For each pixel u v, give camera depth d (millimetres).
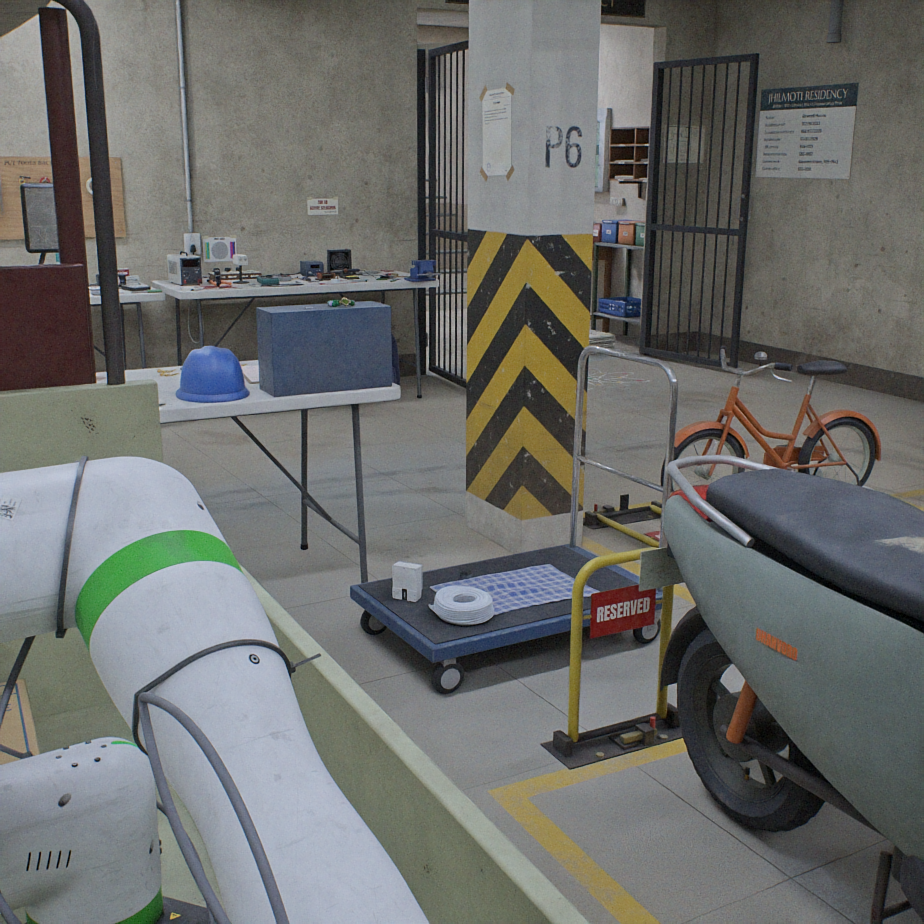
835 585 2105
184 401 3448
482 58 4103
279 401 3502
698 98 8472
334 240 7398
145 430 1764
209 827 696
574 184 4014
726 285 8617
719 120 8471
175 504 847
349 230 7431
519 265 4044
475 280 4346
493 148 4106
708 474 4703
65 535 809
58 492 823
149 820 1140
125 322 6897
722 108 8427
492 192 4152
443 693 3184
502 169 4067
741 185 8345
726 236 8553
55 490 823
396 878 667
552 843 2498
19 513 800
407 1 7251
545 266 4038
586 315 4169
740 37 8174
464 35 11044
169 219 6876
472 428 4511
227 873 671
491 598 3292
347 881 643
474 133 4219
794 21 7701
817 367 4767
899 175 7084
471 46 4163
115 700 777
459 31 11010
